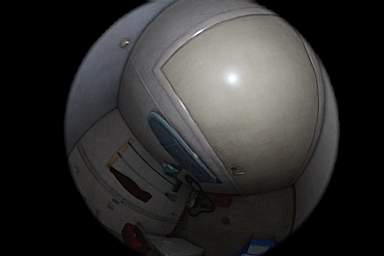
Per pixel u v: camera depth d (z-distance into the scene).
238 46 0.190
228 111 0.386
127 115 0.816
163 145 0.717
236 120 0.398
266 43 0.121
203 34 0.190
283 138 0.330
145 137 0.909
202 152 0.648
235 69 0.262
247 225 0.492
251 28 0.097
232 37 0.169
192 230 0.729
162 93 0.453
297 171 0.383
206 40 0.210
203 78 0.332
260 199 0.777
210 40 0.206
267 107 0.296
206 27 0.156
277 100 0.254
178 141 0.599
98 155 0.435
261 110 0.317
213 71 0.298
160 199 1.005
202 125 0.490
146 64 0.348
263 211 0.557
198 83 0.353
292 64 0.109
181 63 0.310
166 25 0.154
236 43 0.184
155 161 1.251
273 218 0.325
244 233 0.374
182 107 0.453
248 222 0.535
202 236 0.562
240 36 0.152
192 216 1.056
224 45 0.207
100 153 0.476
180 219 1.025
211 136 0.515
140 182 0.883
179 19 0.127
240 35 0.148
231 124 0.421
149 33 0.184
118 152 0.728
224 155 0.578
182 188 1.479
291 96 0.202
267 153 0.433
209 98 0.381
